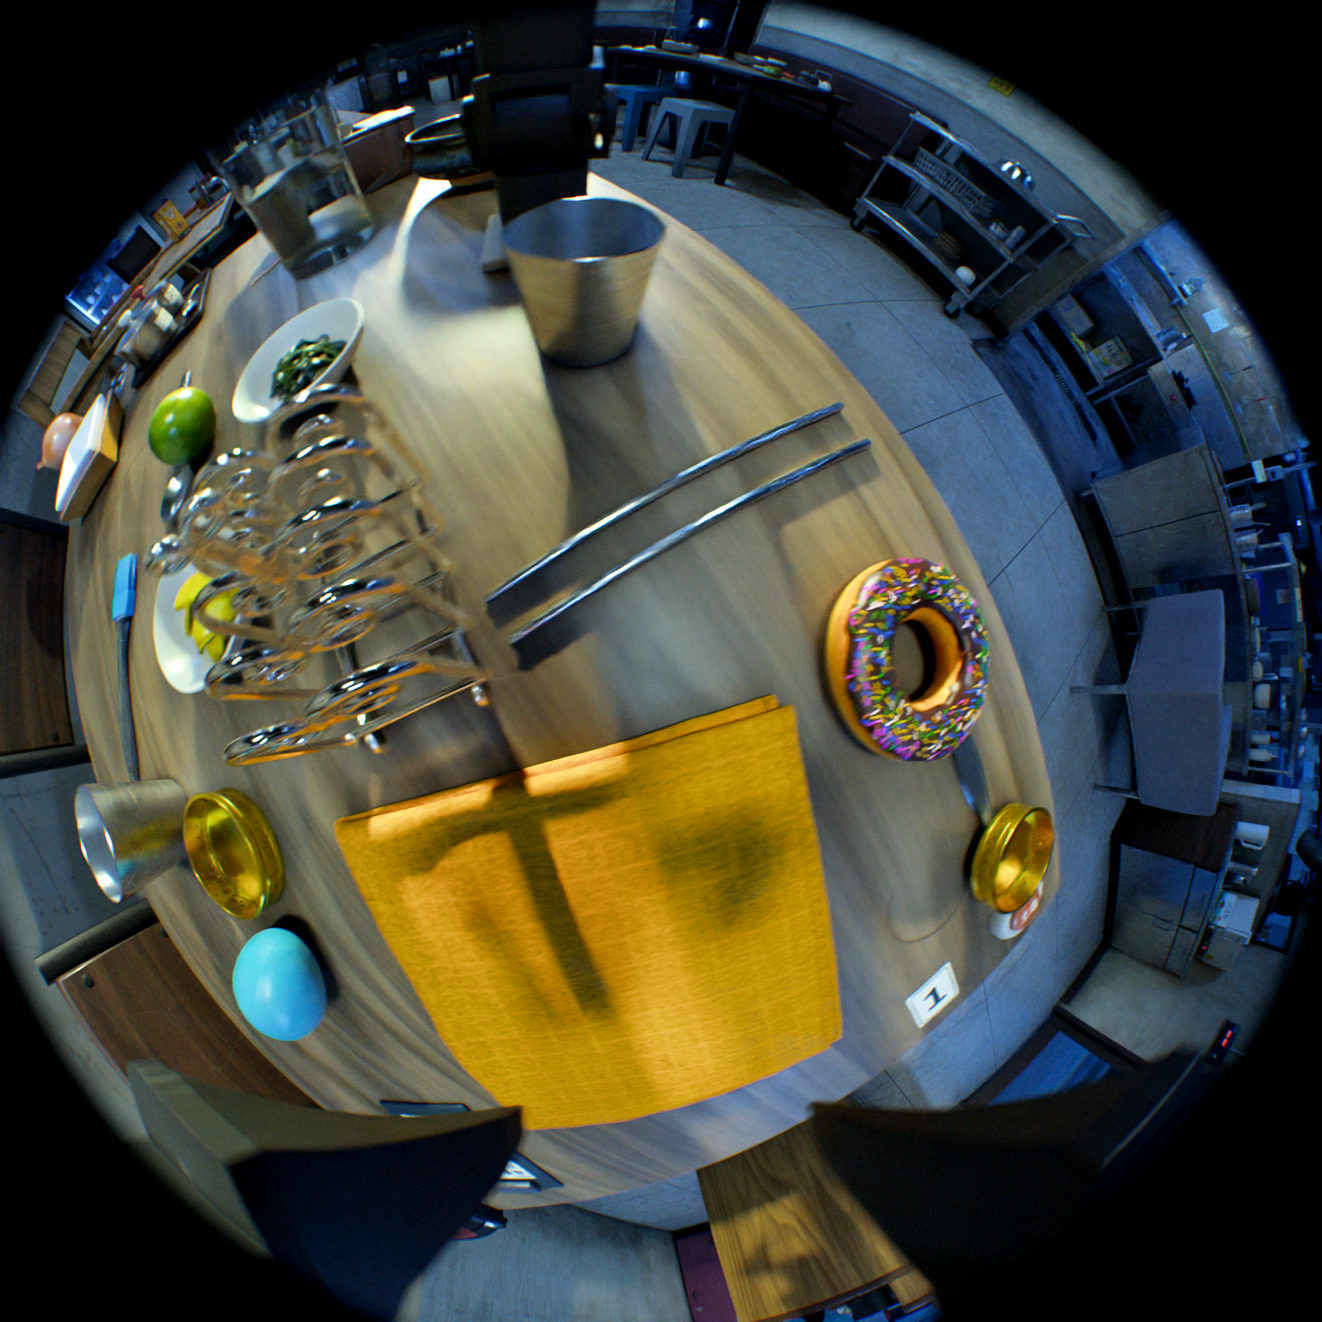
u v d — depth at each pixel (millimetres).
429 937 149
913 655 193
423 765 162
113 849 65
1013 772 208
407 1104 151
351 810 157
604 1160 172
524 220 94
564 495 170
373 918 157
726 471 179
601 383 171
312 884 152
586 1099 159
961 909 204
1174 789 671
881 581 159
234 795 140
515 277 109
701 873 165
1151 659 765
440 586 151
